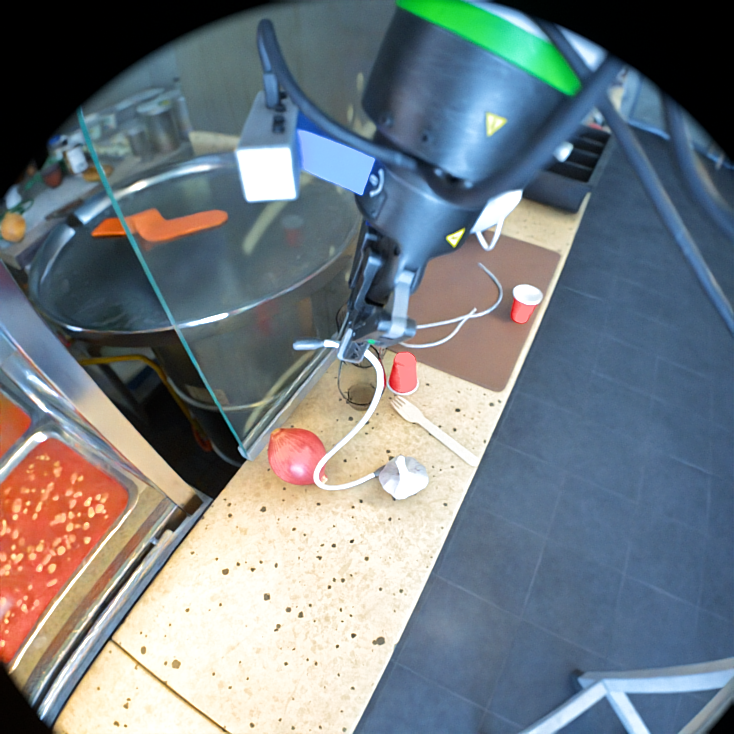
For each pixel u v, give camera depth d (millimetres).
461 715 1045
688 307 2064
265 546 467
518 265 783
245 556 460
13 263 877
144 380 1530
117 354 1501
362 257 263
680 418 1626
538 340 1869
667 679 680
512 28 115
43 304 653
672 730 984
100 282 726
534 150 88
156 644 402
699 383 1744
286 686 386
